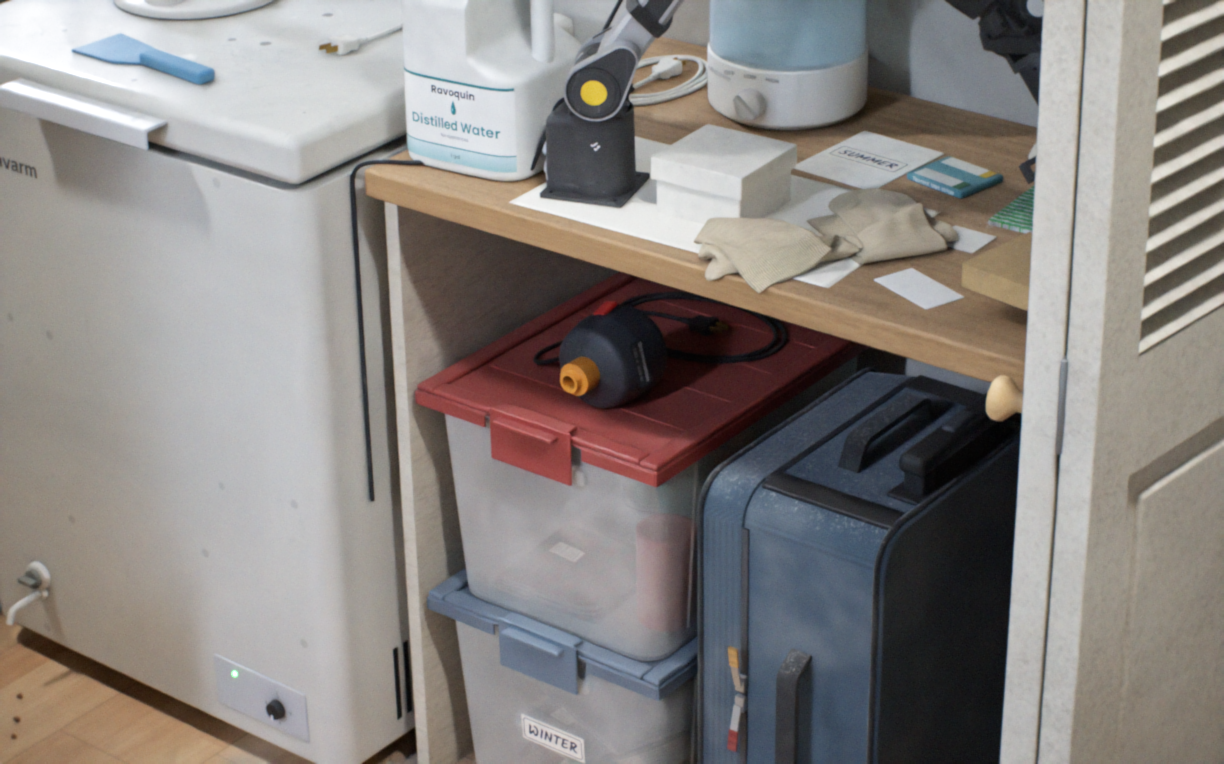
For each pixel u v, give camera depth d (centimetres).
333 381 300.5
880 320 255.2
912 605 281.5
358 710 320.2
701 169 272.4
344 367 301.4
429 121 287.1
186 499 319.6
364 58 306.4
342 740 320.4
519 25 288.0
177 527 322.7
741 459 289.5
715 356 307.7
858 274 264.2
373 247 299.9
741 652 290.1
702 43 323.2
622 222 276.3
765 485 282.8
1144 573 207.9
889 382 304.0
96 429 325.5
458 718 328.6
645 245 271.2
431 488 312.1
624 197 280.9
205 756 332.6
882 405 298.6
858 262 266.1
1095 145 185.5
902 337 254.2
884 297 259.5
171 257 304.6
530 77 282.1
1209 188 199.2
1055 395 195.6
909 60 305.8
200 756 332.6
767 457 289.2
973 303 258.0
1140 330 194.8
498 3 283.5
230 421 309.0
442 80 284.0
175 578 326.9
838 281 262.9
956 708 297.1
